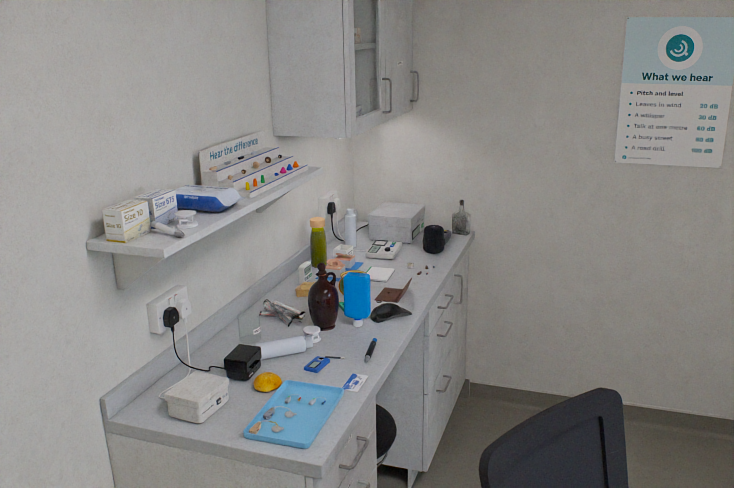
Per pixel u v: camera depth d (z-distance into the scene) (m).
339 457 1.669
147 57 1.719
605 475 1.576
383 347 2.026
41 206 1.429
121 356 1.727
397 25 2.716
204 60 1.966
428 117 3.045
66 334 1.533
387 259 2.774
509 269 3.141
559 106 2.845
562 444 1.519
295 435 1.593
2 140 1.317
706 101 2.647
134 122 1.695
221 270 2.166
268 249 2.469
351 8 2.222
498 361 3.305
